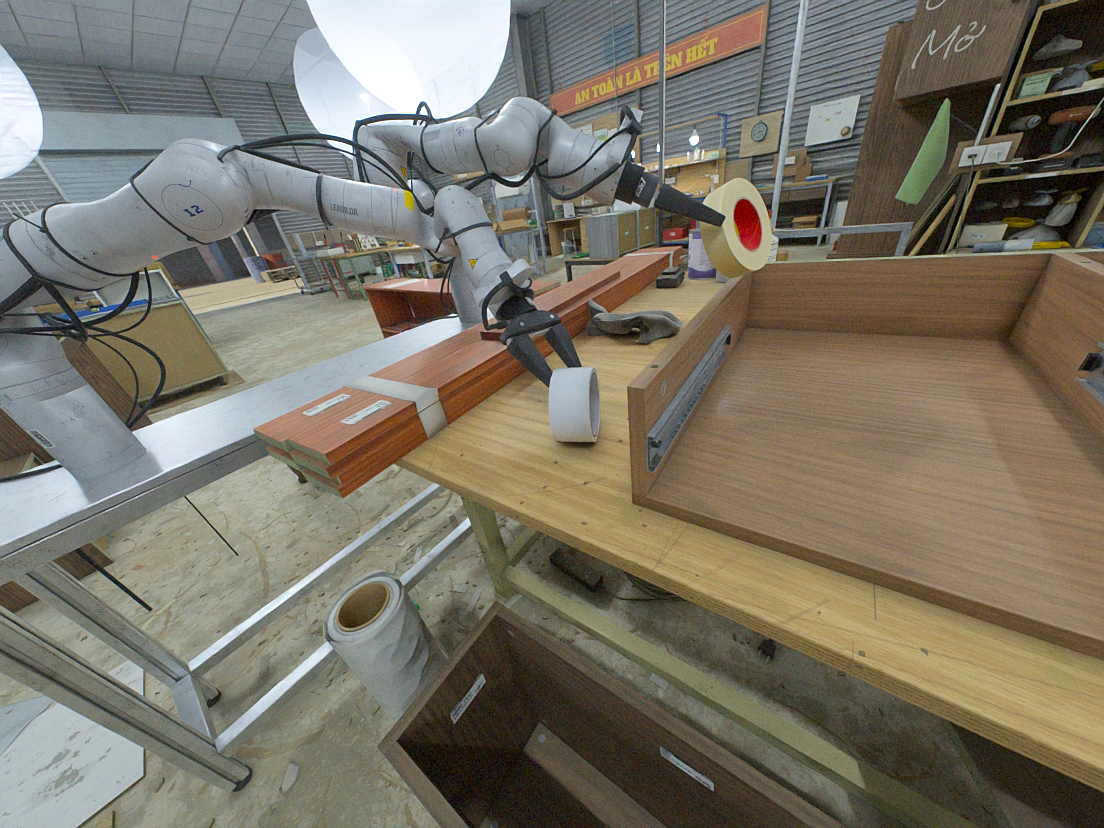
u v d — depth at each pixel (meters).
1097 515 0.307
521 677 0.716
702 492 0.390
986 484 0.350
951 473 0.367
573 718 0.651
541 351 0.834
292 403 0.785
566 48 6.927
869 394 0.509
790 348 0.675
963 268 0.577
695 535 0.365
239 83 7.865
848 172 5.231
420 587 1.189
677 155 6.533
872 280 0.643
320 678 0.983
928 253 2.625
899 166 2.530
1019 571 0.276
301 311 6.444
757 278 0.737
